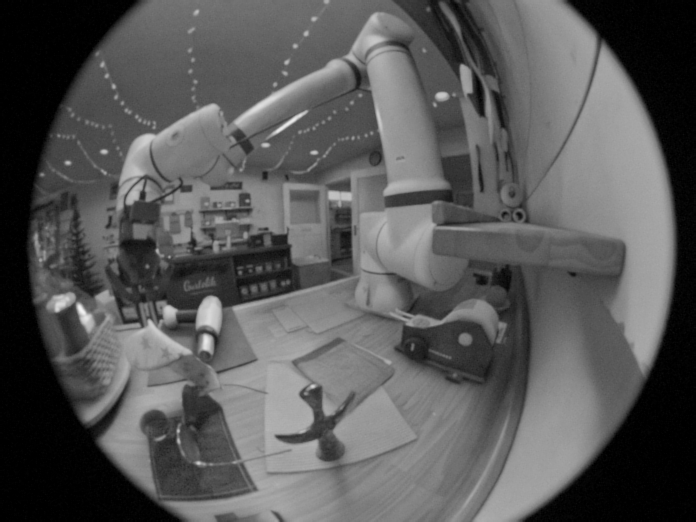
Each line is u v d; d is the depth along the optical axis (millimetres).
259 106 330
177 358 135
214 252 1514
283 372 280
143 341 105
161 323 331
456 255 80
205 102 1048
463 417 157
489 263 916
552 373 73
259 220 3688
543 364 103
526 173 347
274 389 235
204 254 1461
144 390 110
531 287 318
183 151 191
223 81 879
